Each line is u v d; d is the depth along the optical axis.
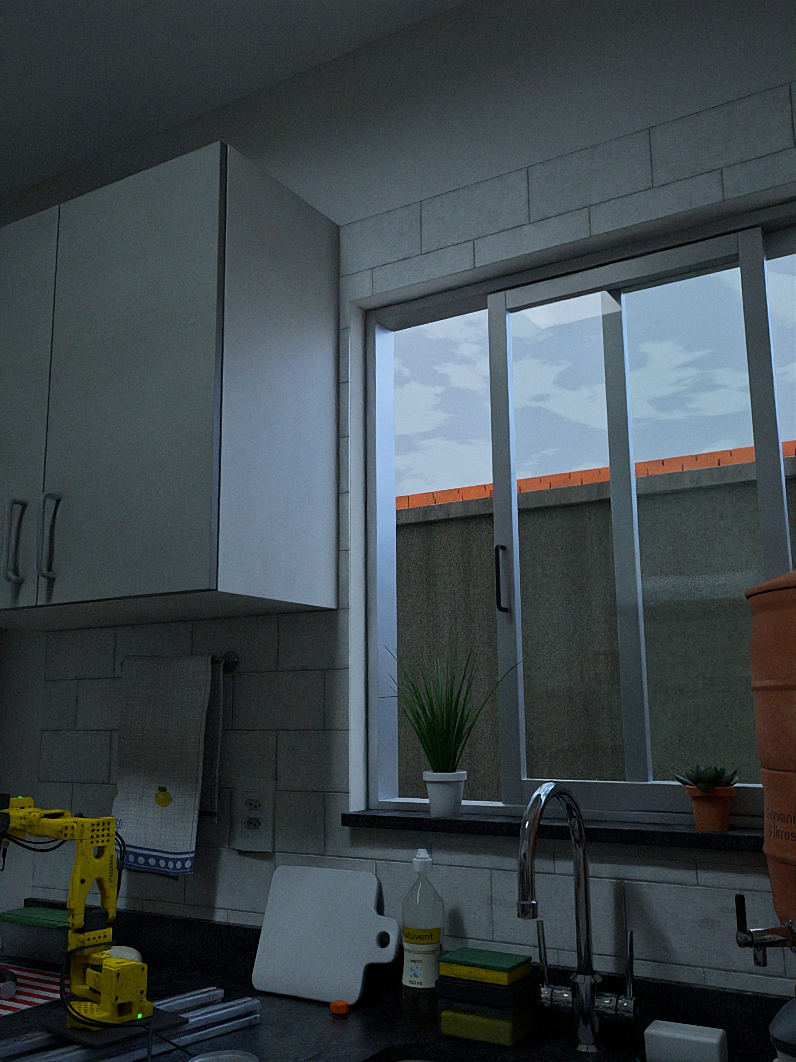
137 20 1.749
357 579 1.666
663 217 1.455
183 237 1.513
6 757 2.026
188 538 1.410
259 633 1.726
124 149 2.133
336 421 1.698
